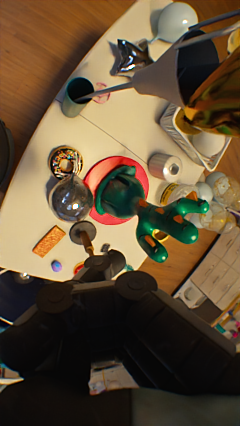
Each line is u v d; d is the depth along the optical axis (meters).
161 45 0.334
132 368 0.079
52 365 0.053
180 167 0.443
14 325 0.051
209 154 0.468
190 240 0.230
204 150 0.459
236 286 1.775
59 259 0.509
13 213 0.389
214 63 0.079
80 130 0.373
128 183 0.391
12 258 0.438
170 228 0.256
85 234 0.468
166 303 0.063
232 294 1.771
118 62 0.326
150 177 0.516
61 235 0.460
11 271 0.907
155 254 0.257
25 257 0.455
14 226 0.404
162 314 0.058
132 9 0.260
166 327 0.053
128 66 0.291
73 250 0.516
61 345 0.064
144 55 0.282
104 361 0.085
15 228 0.407
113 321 0.067
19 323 0.052
